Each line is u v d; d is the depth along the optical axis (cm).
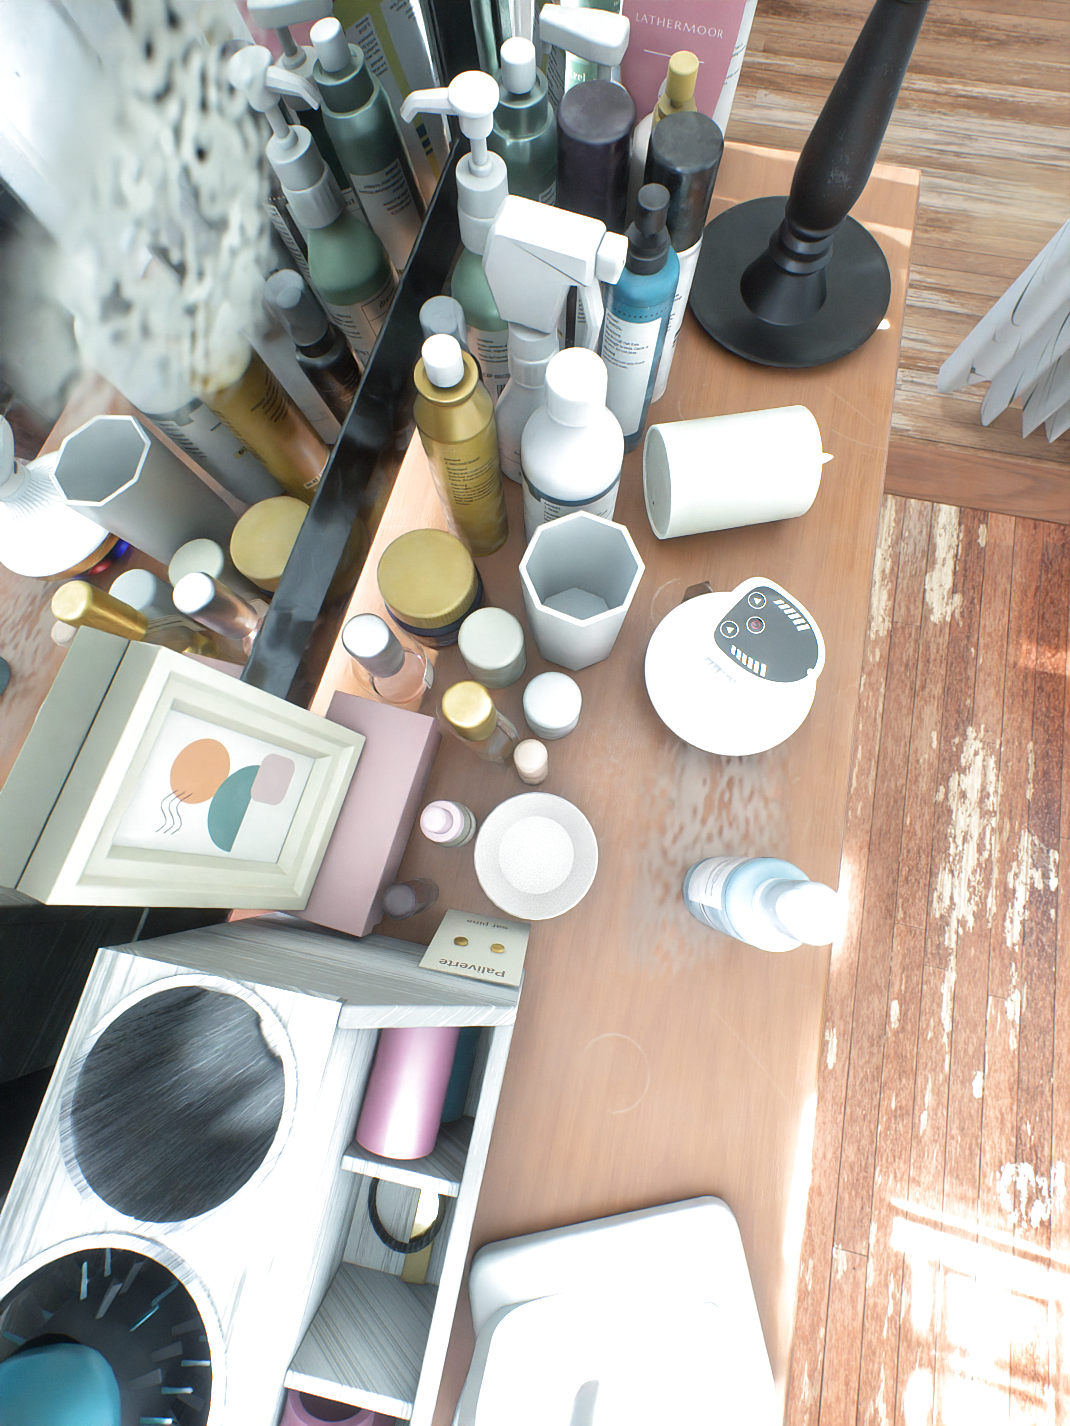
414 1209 36.7
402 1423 34.6
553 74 39.5
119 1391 21.1
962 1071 111.6
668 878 41.7
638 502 47.8
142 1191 24.5
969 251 149.8
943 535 134.1
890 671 127.6
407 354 40.7
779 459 40.6
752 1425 35.4
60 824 24.7
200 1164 27.1
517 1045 39.6
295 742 33.9
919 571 132.4
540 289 32.3
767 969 40.4
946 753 123.9
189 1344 24.6
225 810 31.4
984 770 123.1
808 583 46.2
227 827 31.7
